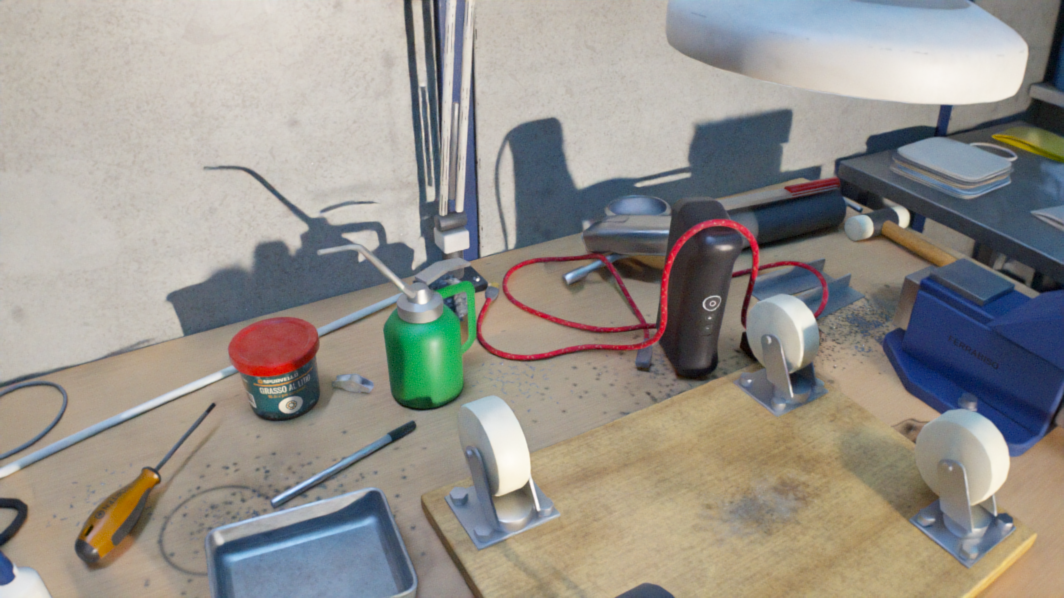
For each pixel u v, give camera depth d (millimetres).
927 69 268
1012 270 1872
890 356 765
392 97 817
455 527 556
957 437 516
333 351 792
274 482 624
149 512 589
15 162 649
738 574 514
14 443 655
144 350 792
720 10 306
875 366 763
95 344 769
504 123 903
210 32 691
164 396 710
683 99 1025
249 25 706
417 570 547
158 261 767
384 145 839
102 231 722
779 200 998
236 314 840
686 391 697
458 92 852
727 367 765
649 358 758
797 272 915
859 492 578
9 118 629
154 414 698
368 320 845
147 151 711
